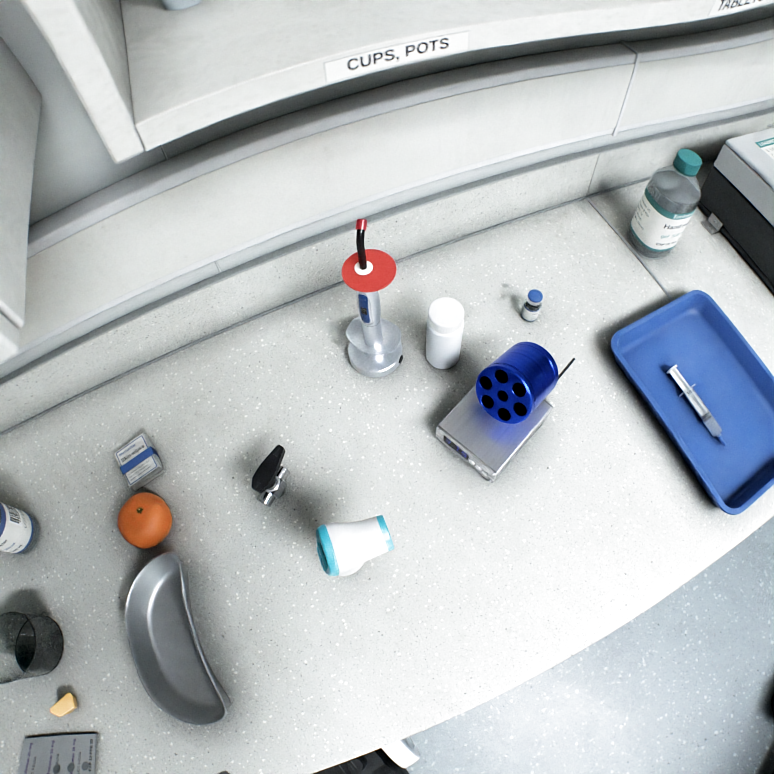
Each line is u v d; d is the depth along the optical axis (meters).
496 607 0.544
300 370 0.691
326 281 0.738
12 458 0.645
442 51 0.250
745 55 0.608
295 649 0.530
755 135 0.683
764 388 0.630
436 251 0.774
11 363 0.581
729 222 0.750
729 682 1.187
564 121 0.609
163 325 0.659
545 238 0.780
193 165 0.459
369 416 0.657
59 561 0.576
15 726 0.482
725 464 0.598
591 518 0.584
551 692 1.228
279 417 0.661
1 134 0.257
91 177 0.441
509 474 0.614
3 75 0.284
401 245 0.741
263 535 0.592
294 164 0.510
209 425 0.659
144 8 0.289
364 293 0.556
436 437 0.630
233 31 0.253
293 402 0.670
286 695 0.505
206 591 0.561
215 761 0.468
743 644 1.231
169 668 0.515
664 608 1.307
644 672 1.228
